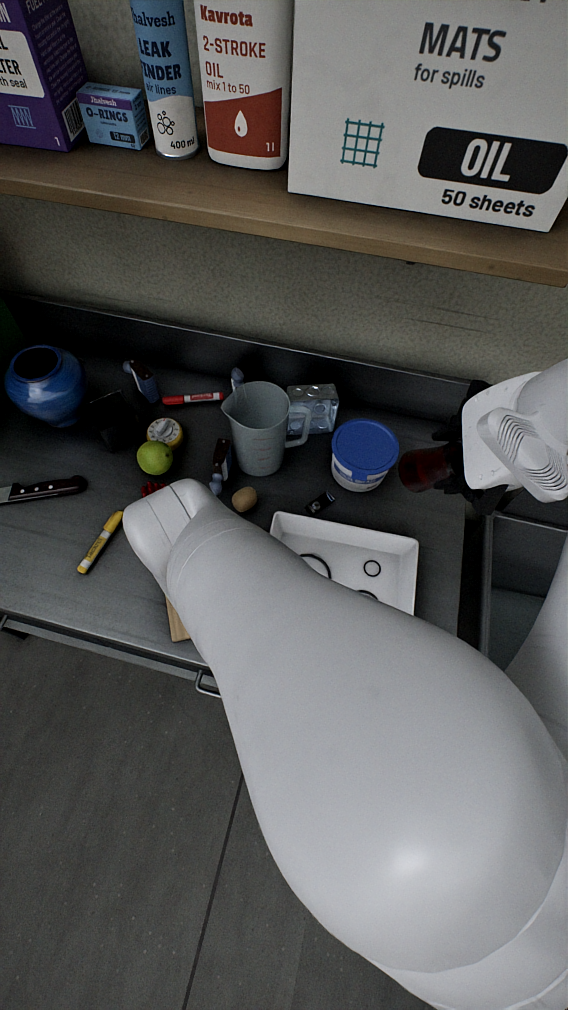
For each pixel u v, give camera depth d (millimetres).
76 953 1236
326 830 115
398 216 520
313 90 452
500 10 374
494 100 424
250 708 167
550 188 471
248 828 1370
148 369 1051
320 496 891
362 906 105
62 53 534
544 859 107
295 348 919
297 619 187
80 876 1314
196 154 580
